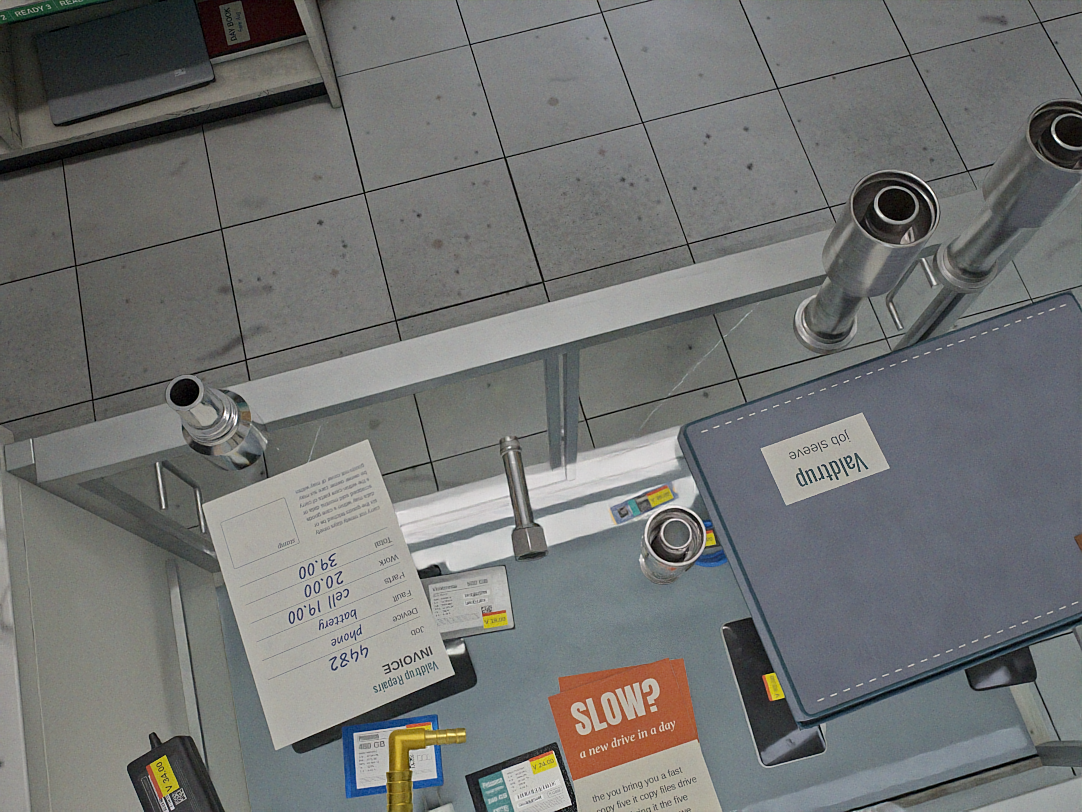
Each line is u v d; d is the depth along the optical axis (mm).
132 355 1909
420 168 2033
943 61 2086
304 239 1985
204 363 1899
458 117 2073
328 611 788
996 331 818
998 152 2008
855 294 733
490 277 1944
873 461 783
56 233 2005
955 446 786
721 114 2057
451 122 2069
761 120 2049
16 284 1968
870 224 680
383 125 2071
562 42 2131
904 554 758
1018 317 822
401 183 2025
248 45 1998
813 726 746
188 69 1975
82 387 1889
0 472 838
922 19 2125
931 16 2127
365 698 765
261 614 789
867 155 2014
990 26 2113
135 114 1968
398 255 1967
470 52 2128
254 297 1944
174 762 727
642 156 2028
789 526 768
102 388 1887
